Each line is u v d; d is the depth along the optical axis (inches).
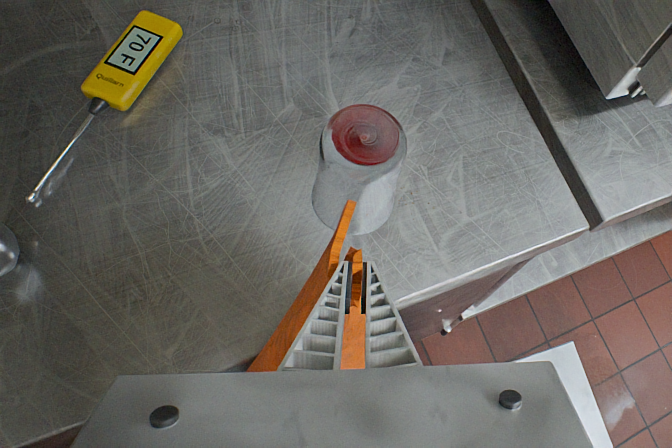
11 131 18.07
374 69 24.07
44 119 18.60
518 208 23.37
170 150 19.62
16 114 18.35
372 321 8.23
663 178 26.80
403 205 21.70
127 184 18.62
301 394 5.34
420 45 25.49
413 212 21.71
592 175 25.44
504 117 25.25
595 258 53.75
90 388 15.77
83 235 17.47
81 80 19.62
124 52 19.66
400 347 7.31
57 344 15.95
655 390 60.40
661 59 22.47
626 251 67.26
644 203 25.73
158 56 20.18
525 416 5.42
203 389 5.23
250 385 5.37
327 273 9.82
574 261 52.83
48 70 19.37
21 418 14.89
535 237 23.02
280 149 21.03
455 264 21.33
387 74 24.18
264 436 4.78
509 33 27.68
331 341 7.34
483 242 22.13
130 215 18.22
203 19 22.38
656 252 68.67
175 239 18.38
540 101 26.43
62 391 15.50
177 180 19.24
